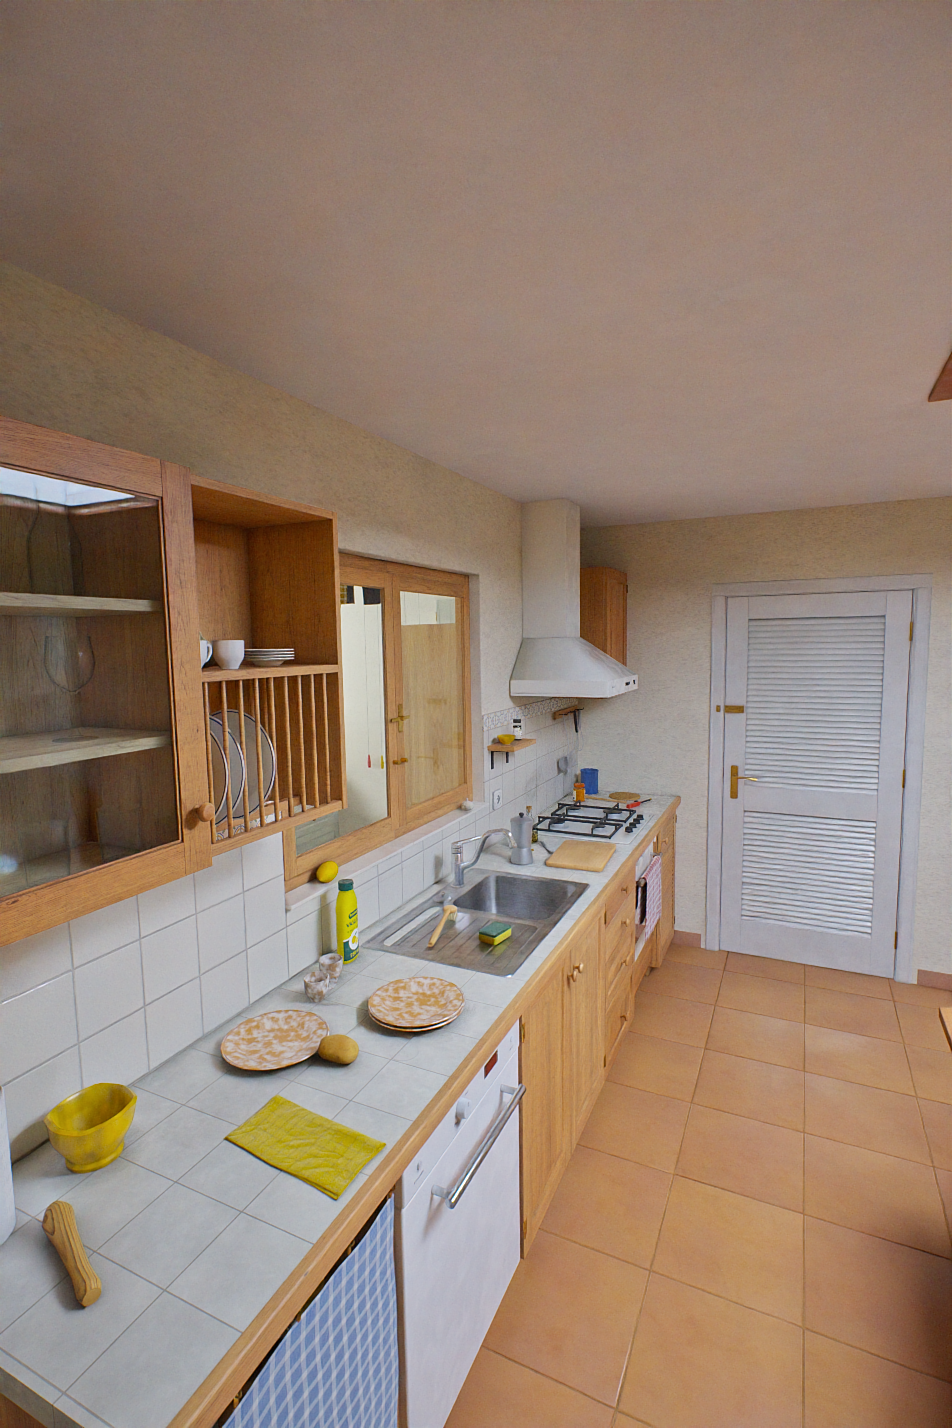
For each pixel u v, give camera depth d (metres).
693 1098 2.739
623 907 2.886
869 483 3.034
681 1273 1.983
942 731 3.440
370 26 0.747
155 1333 0.925
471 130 0.901
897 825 3.568
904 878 3.566
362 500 2.153
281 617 1.682
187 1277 1.006
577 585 3.447
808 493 3.224
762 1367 1.724
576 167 0.975
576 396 1.891
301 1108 1.366
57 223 1.084
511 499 3.226
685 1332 1.814
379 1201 1.181
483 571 2.972
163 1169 1.215
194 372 1.555
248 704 1.725
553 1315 1.866
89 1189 1.173
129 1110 1.243
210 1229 1.089
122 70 0.799
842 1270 1.984
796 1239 2.089
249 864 1.747
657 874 3.403
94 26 0.741
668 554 3.922
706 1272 1.985
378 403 1.920
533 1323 1.845
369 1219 1.324
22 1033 1.245
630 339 1.537
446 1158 1.481
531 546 3.334
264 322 1.427
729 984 3.632
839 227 1.129
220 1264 1.027
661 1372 1.717
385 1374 1.280
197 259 1.191
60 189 1.004
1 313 1.183
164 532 1.129
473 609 2.969
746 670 3.807
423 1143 1.317
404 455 2.367
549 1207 2.222
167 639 1.144
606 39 0.768
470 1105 1.522
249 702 1.728
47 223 1.083
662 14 0.738
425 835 2.531
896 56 0.797
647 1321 1.845
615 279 1.280
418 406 1.950
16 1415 0.881
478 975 1.903
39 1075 1.275
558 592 3.299
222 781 1.332
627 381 1.787
